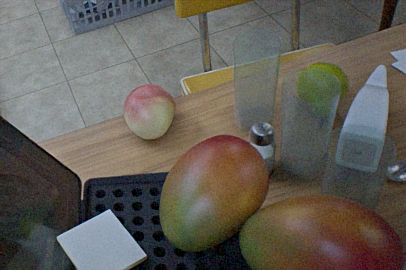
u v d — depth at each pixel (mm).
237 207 530
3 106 2124
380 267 433
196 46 2144
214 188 534
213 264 573
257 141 667
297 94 813
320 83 739
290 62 871
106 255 589
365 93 640
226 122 801
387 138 715
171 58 2121
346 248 437
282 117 784
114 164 786
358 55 848
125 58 2187
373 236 438
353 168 663
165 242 604
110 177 677
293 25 1283
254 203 539
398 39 856
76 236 609
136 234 625
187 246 544
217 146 564
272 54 2006
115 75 2117
